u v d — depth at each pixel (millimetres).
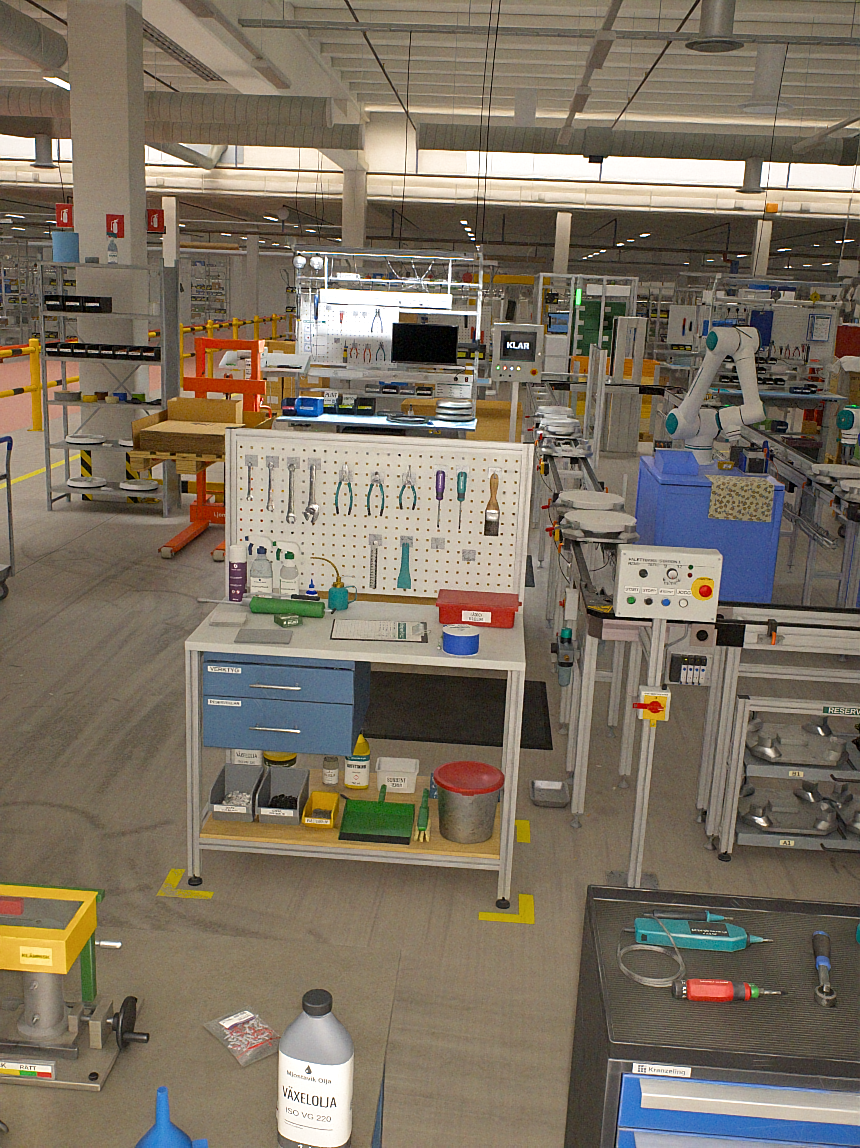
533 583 8043
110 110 9444
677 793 4748
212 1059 1788
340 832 3855
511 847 3750
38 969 1716
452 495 4033
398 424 8971
